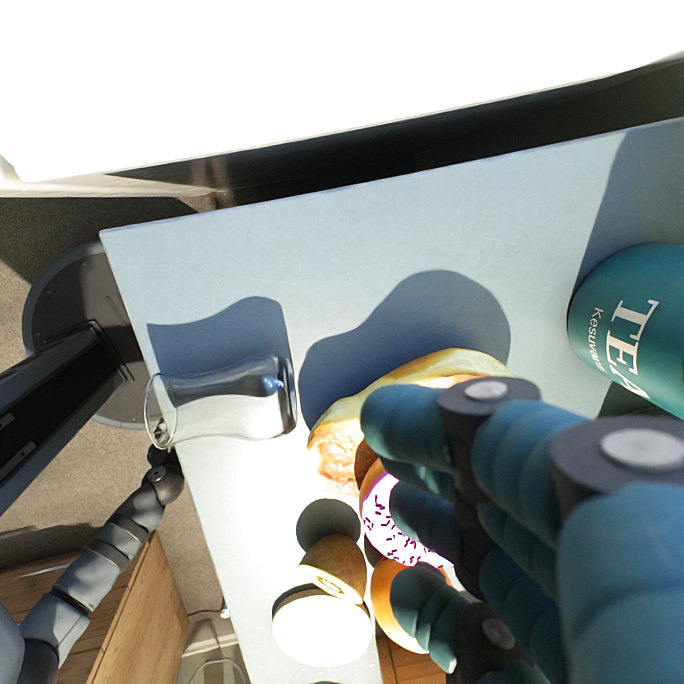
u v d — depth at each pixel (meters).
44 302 0.910
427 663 0.377
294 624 0.379
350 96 0.282
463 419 0.053
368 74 0.279
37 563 1.347
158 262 0.284
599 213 0.299
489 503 0.055
